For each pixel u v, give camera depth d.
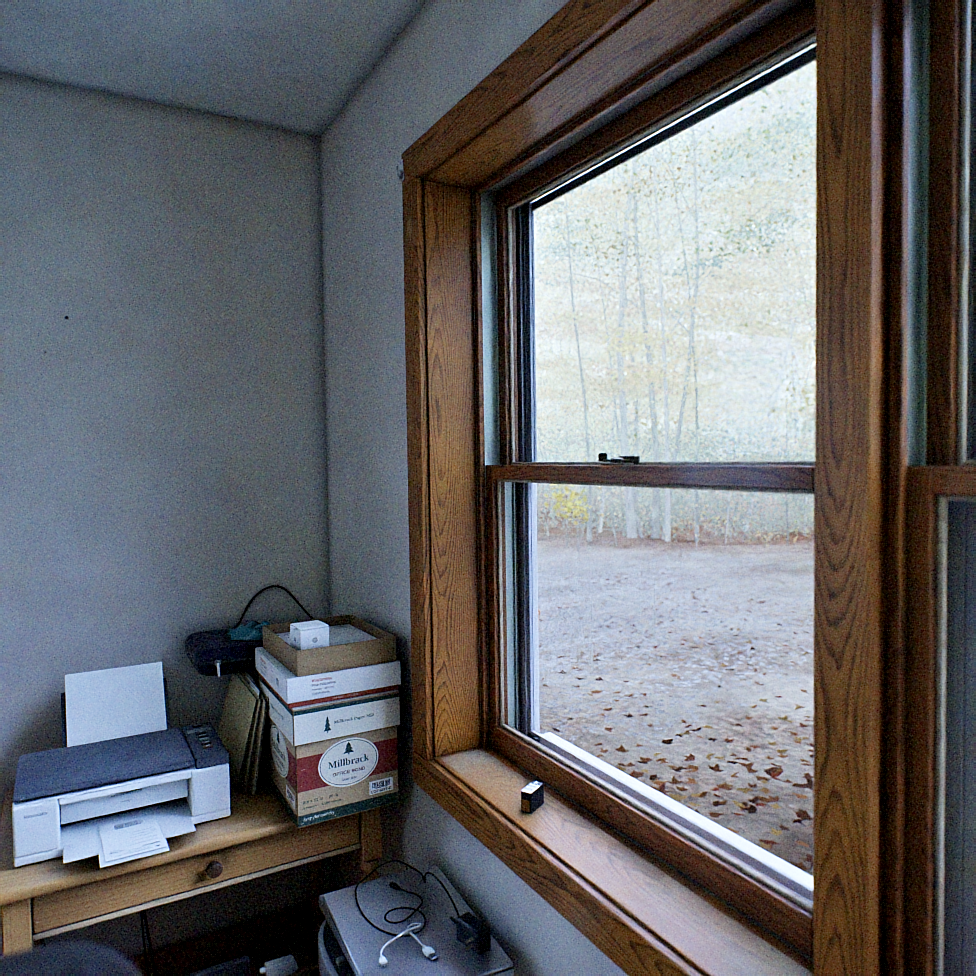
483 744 1.688
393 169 1.738
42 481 1.883
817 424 0.879
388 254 1.781
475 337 1.660
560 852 1.239
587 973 1.175
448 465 1.639
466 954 1.334
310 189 2.199
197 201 2.046
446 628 1.647
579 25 1.085
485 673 1.682
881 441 0.840
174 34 1.671
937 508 0.823
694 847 1.148
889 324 0.835
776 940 1.007
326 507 2.248
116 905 1.504
